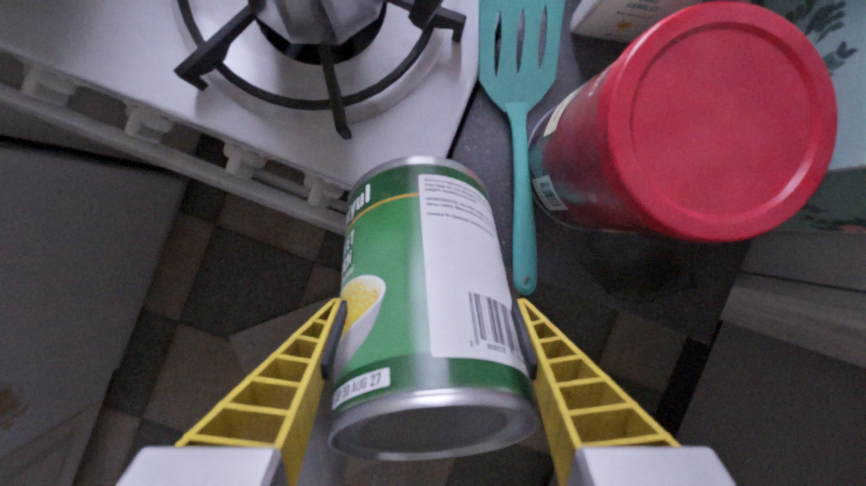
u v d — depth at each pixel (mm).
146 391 1207
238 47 296
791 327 421
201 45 259
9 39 281
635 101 178
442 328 136
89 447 1206
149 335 1201
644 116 179
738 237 181
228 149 353
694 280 327
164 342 1204
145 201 920
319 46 263
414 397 122
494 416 146
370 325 143
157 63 287
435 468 1261
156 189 942
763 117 182
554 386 104
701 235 181
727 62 180
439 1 176
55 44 283
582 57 315
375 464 1239
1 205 606
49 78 345
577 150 216
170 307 1201
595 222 254
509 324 154
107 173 781
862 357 448
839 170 186
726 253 327
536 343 121
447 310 141
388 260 156
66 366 873
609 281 323
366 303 150
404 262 154
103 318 932
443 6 292
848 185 196
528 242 307
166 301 1199
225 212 1197
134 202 886
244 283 1208
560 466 97
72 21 283
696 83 180
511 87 303
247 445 87
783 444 903
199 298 1204
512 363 141
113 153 831
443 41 294
